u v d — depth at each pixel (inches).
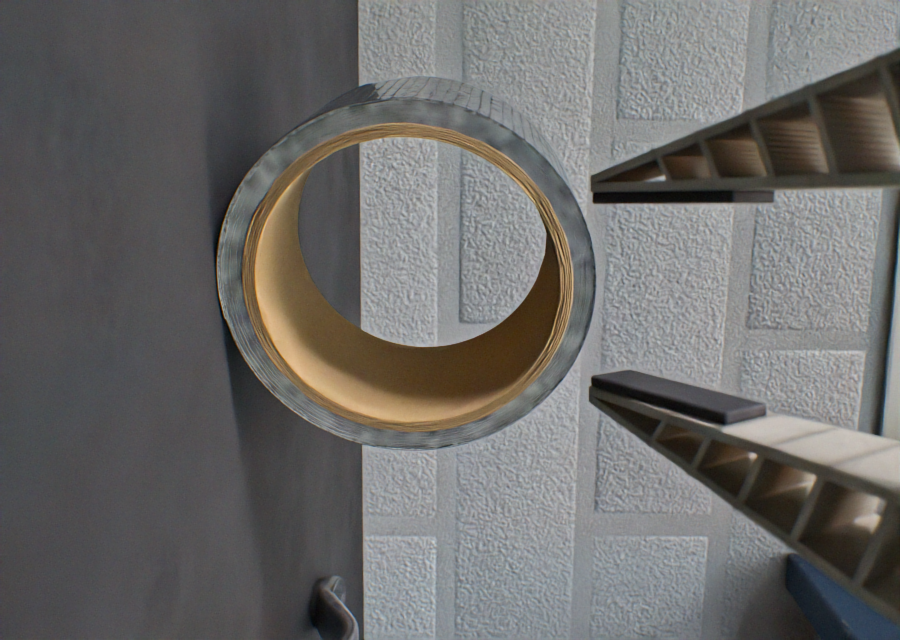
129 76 5.77
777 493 4.62
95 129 5.28
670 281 18.31
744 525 19.50
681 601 19.81
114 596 5.69
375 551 19.25
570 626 19.86
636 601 19.76
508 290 18.19
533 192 7.55
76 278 5.07
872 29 17.45
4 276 4.30
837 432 4.55
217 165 7.72
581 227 7.70
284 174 7.41
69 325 5.00
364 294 18.07
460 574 19.44
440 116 7.27
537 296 9.39
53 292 4.80
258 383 9.30
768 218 18.14
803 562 19.06
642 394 5.27
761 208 18.09
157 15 6.25
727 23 17.32
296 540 11.42
